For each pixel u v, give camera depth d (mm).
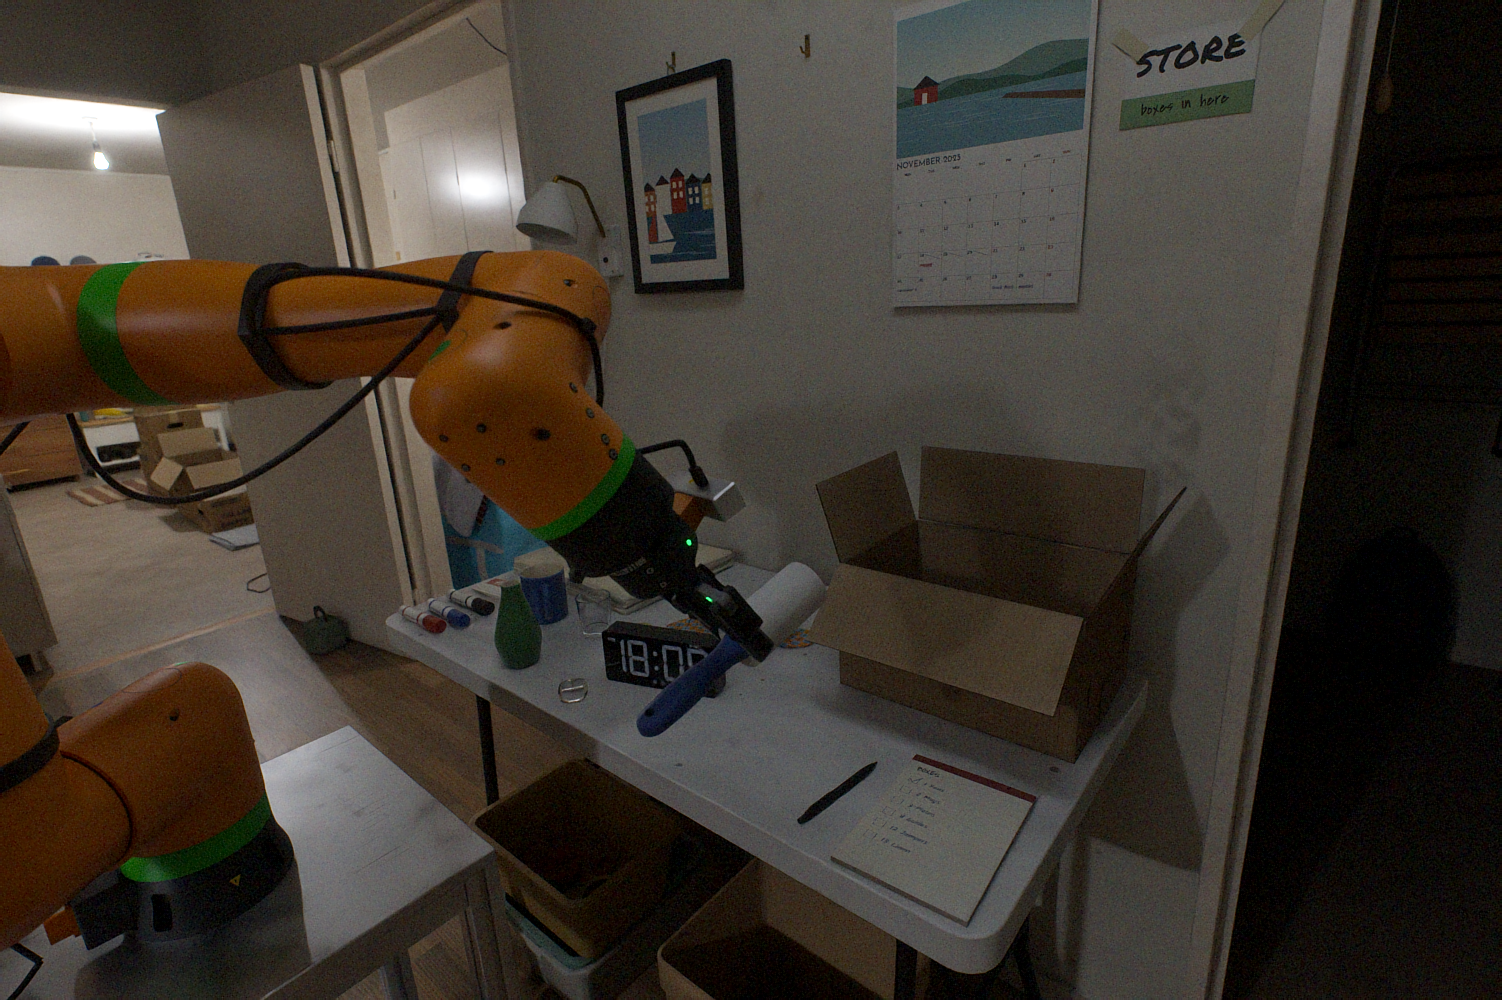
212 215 2748
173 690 751
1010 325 1145
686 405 1645
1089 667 906
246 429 3037
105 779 660
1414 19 2177
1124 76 971
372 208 2490
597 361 570
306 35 2340
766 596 694
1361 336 2315
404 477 2695
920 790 874
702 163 1430
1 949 587
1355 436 2404
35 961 722
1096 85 994
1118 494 1044
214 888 769
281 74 2329
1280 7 858
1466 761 1989
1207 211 949
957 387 1225
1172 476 1050
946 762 934
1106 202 1020
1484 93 2124
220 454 5273
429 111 4513
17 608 2857
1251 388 965
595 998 1399
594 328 564
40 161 5798
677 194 1491
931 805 849
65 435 6086
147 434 5111
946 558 1236
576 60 1606
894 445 1329
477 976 895
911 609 975
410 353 551
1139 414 1058
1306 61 855
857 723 1025
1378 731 2131
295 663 2879
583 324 557
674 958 1114
